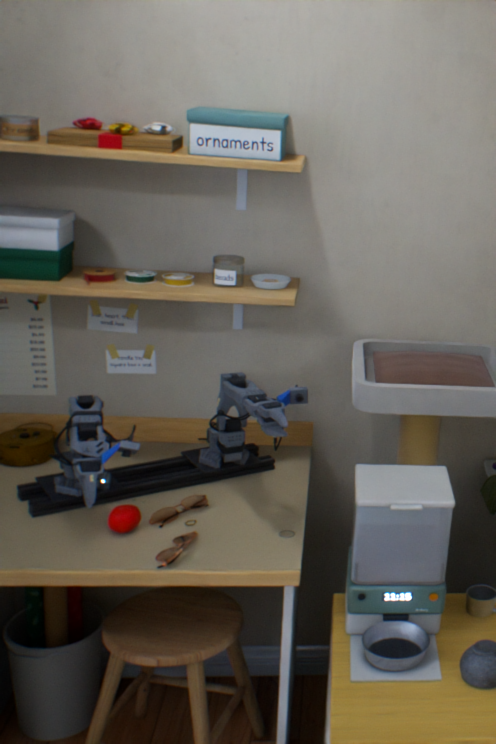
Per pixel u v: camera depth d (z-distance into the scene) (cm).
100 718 203.6
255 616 252.6
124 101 207.0
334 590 253.5
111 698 203.6
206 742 202.5
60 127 206.8
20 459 210.9
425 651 182.5
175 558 179.0
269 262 222.9
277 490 211.8
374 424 239.9
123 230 215.7
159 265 219.4
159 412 230.7
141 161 190.8
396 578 185.5
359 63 211.6
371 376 213.8
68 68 203.2
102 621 228.5
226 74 208.3
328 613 255.5
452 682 179.7
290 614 184.6
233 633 206.0
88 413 188.7
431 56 213.3
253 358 229.8
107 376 225.9
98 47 202.8
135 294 199.0
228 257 208.9
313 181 218.4
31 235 196.3
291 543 189.1
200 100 209.2
